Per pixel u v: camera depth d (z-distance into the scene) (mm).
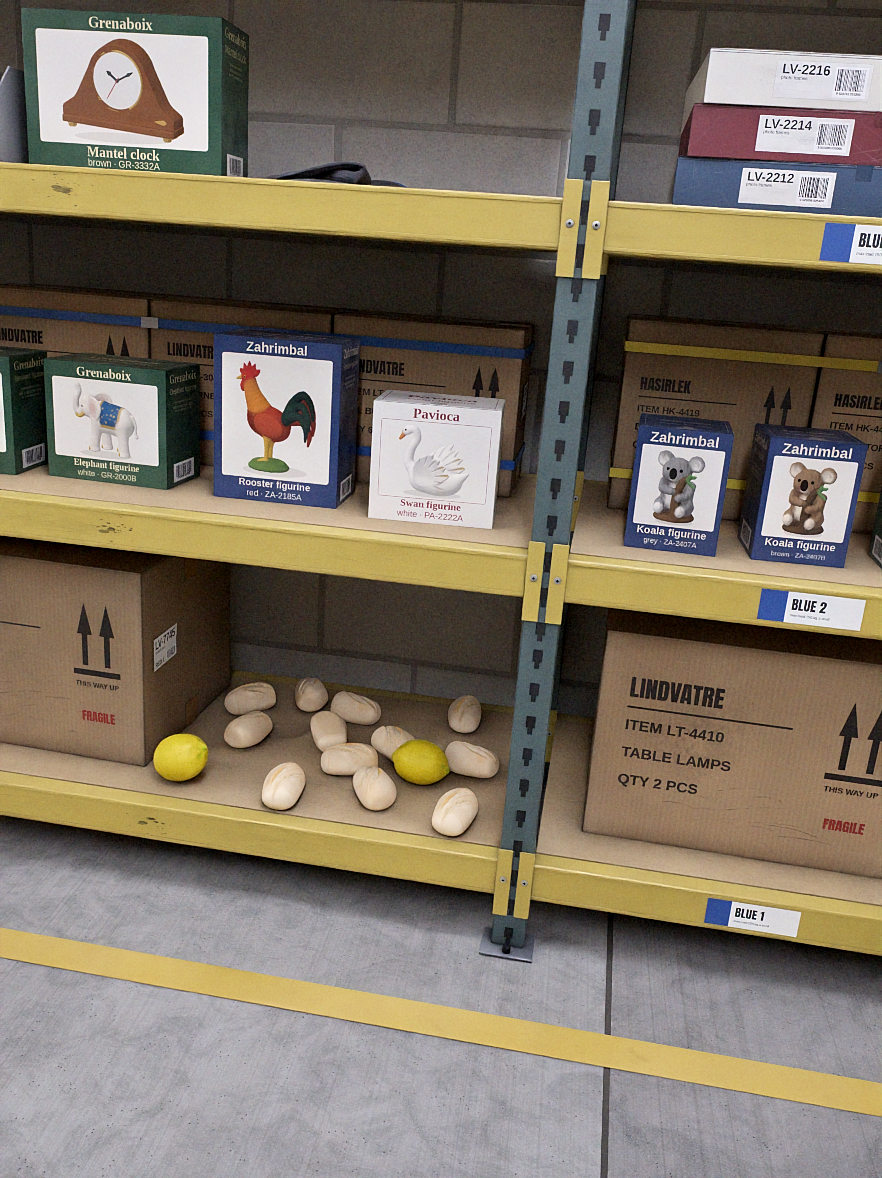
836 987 1547
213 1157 1187
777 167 1270
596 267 1266
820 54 1226
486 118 1785
